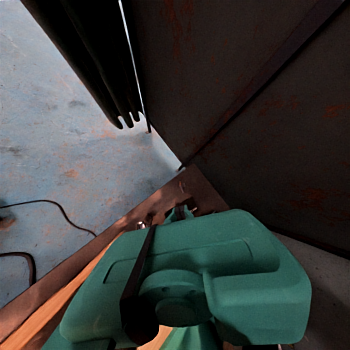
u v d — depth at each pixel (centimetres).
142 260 7.5
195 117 47.5
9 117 84.0
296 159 27.5
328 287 30.7
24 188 76.2
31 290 17.0
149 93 67.0
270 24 18.7
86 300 6.6
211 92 34.4
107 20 36.3
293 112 22.7
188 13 26.7
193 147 65.6
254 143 33.6
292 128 24.4
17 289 64.8
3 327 15.6
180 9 27.5
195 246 8.0
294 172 29.7
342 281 30.1
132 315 5.3
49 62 105.0
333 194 26.1
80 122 99.7
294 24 17.1
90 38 35.6
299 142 25.0
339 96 17.7
